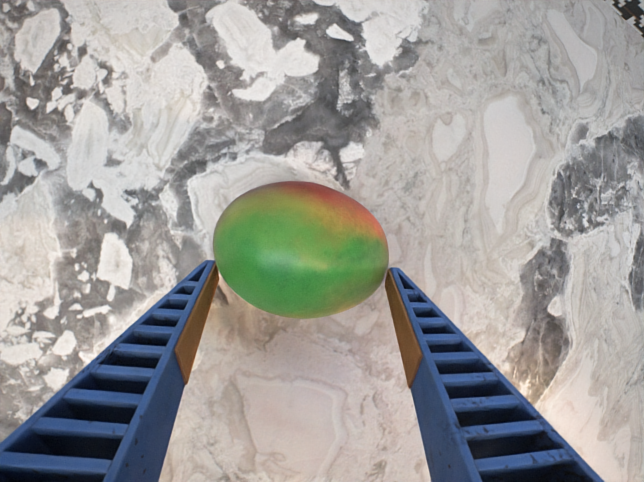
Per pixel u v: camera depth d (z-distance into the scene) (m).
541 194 0.234
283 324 0.200
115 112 0.179
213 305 0.192
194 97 0.188
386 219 0.211
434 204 0.218
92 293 0.178
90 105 0.176
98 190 0.178
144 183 0.183
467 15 0.223
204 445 0.190
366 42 0.208
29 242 0.170
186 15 0.186
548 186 0.236
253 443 0.196
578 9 0.244
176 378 0.100
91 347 0.178
